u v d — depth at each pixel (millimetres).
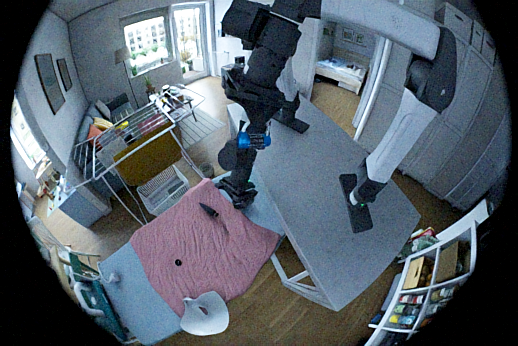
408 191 1330
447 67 79
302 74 2585
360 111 2178
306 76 2555
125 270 232
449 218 765
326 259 261
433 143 1056
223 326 164
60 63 530
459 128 691
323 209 369
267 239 421
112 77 1913
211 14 2975
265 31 190
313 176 456
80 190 684
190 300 226
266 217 484
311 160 506
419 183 1383
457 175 792
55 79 458
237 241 412
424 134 1132
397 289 426
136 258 288
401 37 113
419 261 453
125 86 2255
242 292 279
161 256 325
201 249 377
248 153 387
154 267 286
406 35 107
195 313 195
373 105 1527
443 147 943
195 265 330
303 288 369
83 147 789
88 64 1319
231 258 365
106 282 148
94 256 504
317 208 372
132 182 717
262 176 457
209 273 316
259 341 366
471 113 491
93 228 781
